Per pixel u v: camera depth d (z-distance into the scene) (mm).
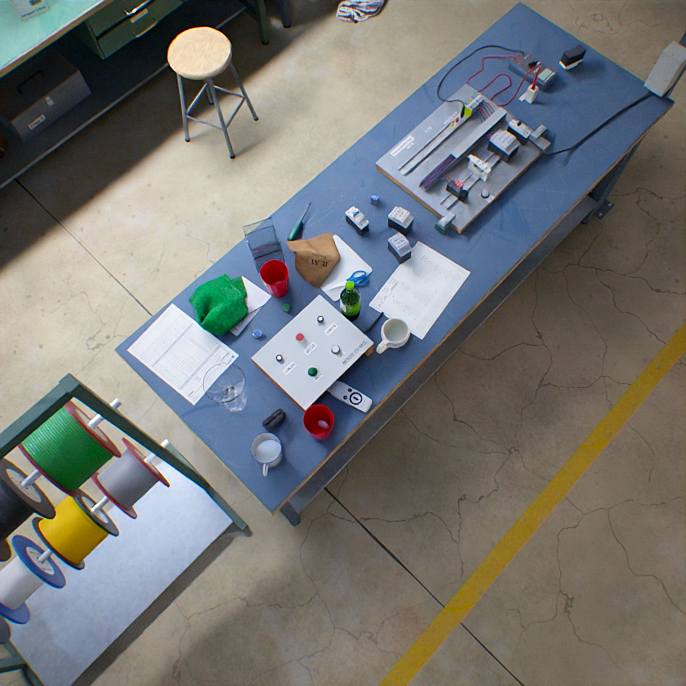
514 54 2590
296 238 2292
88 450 1684
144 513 2724
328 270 2209
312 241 2284
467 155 2377
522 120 2469
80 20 2716
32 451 1649
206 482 2708
